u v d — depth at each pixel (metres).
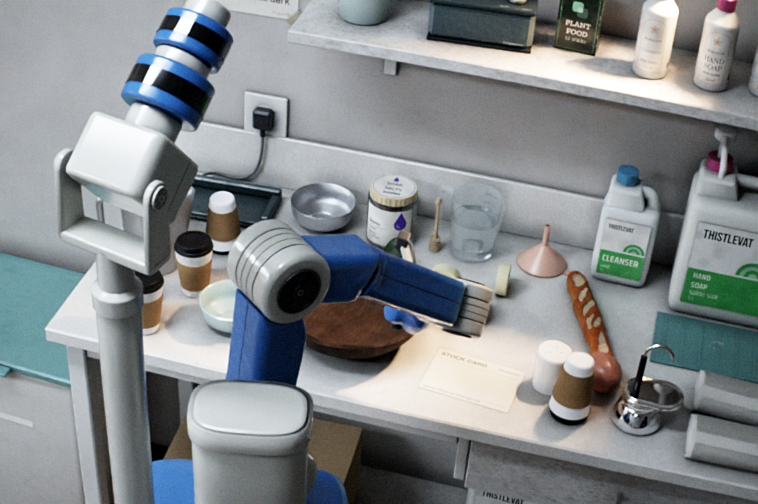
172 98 1.325
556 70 2.020
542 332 2.176
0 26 2.459
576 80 1.997
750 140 2.183
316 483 1.850
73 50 2.447
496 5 2.028
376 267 1.601
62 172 1.334
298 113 2.396
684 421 2.013
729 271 2.157
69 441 2.572
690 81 2.025
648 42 1.984
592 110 2.234
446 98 2.297
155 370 2.136
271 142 2.433
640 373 1.954
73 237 1.367
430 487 2.793
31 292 2.660
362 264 1.583
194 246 2.131
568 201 2.336
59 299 2.647
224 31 1.359
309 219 2.327
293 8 2.274
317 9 2.146
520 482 2.037
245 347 1.578
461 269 2.307
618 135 2.247
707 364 2.125
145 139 1.302
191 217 2.378
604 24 2.138
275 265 1.493
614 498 2.005
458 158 2.360
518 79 2.016
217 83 2.405
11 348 2.511
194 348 2.086
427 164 2.378
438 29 2.063
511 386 2.057
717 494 1.946
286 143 2.426
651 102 1.976
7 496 2.768
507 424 1.986
